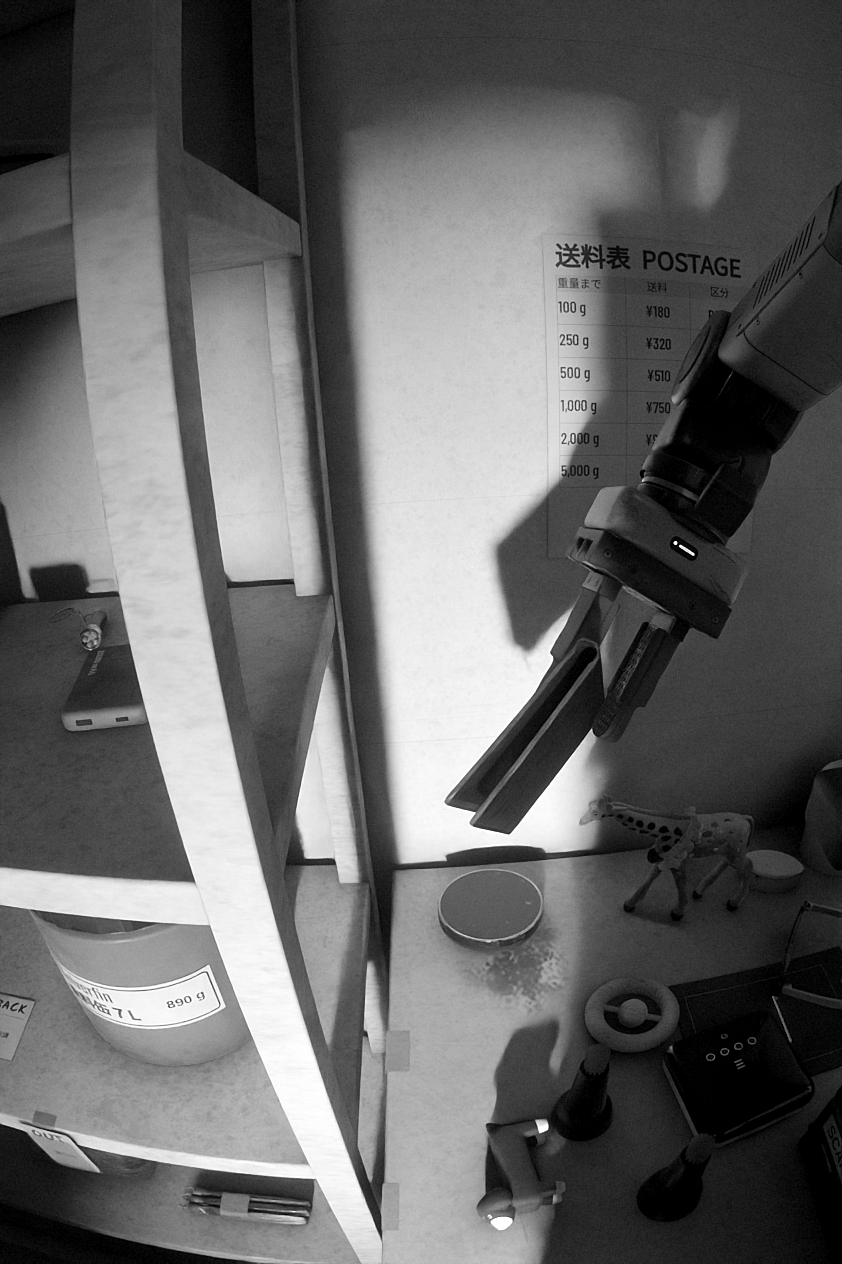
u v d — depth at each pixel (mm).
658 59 509
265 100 496
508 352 628
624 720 428
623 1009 584
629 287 601
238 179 564
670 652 424
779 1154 417
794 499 674
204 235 332
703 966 640
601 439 656
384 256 595
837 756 796
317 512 636
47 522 686
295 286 562
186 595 272
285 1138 491
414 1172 466
